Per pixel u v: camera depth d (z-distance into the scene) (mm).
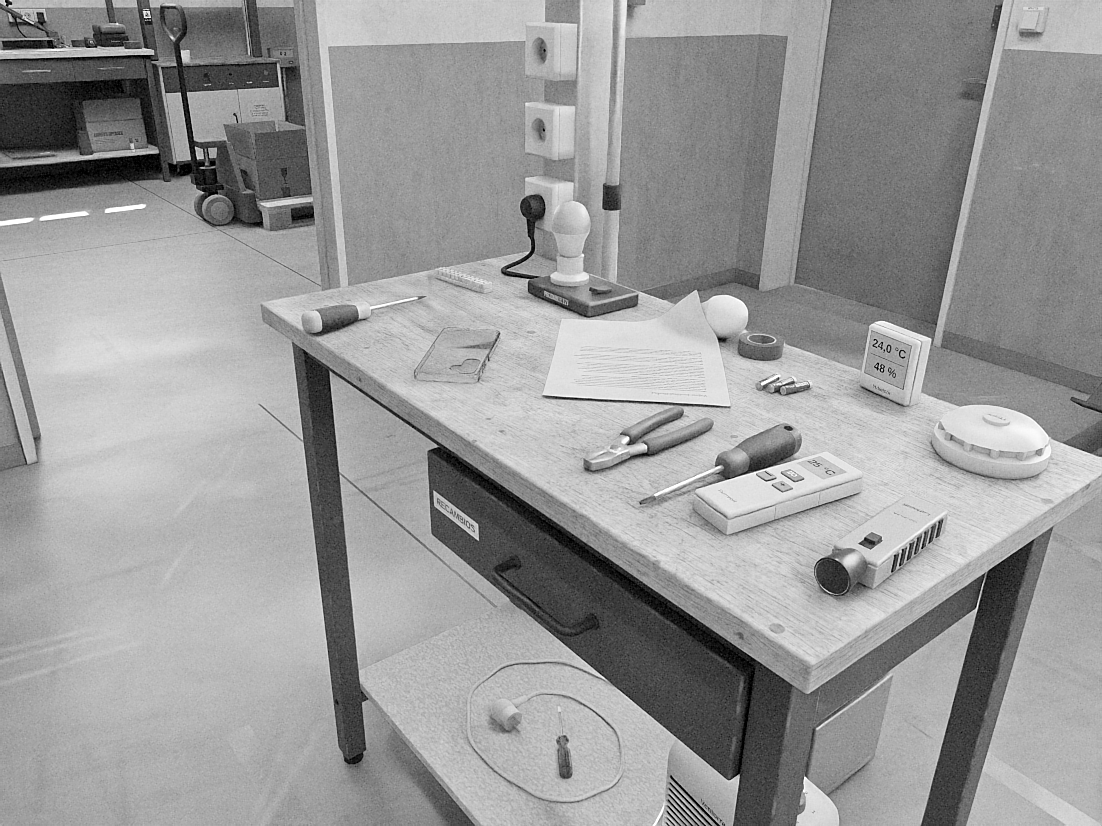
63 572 2248
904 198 3941
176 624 2072
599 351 1184
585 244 1544
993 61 3294
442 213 3361
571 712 1588
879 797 1653
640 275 4125
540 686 1646
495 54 3270
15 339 2755
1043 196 3290
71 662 1952
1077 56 3088
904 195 3938
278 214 5350
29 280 4422
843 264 4268
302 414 1411
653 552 765
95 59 6078
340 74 2942
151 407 3124
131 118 6525
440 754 1498
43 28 6338
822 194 4262
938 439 927
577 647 927
